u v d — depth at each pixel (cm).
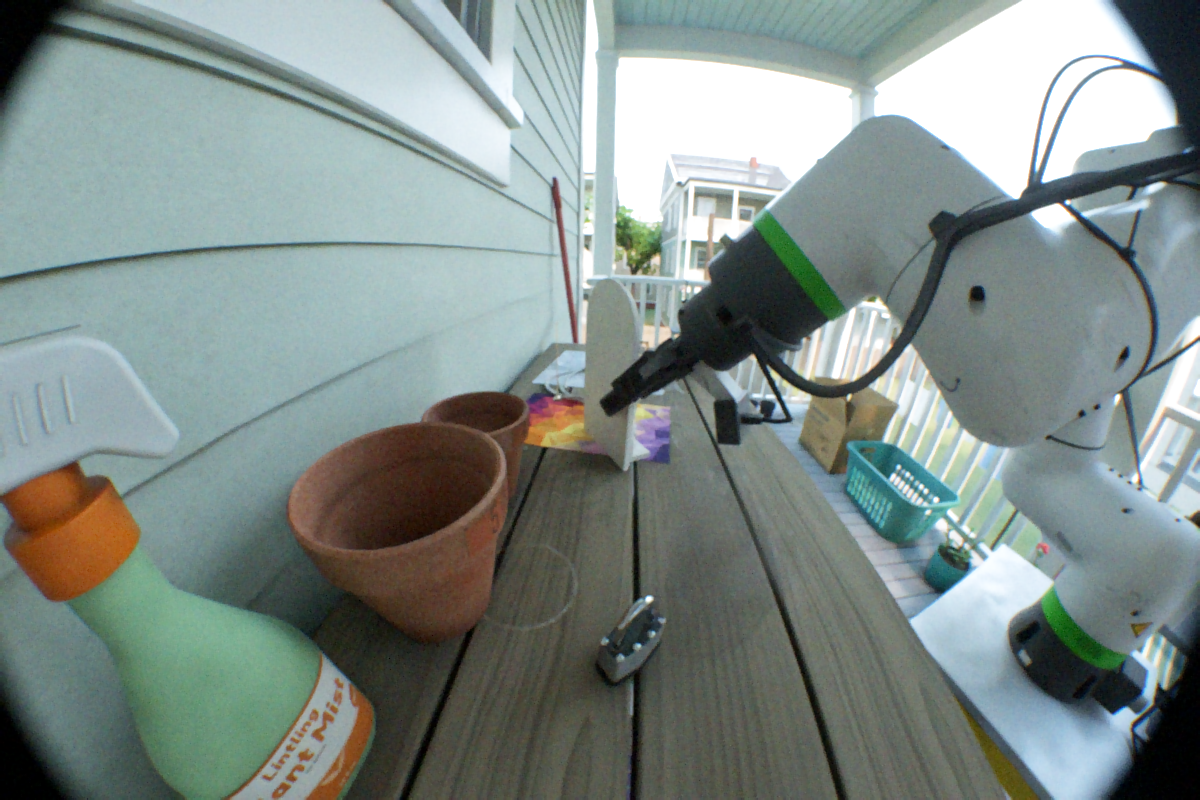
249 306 15.1
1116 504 13.3
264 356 16.4
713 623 19.7
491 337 56.6
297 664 8.7
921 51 89.5
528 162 65.3
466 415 34.1
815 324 21.2
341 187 20.4
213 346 12.9
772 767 10.9
